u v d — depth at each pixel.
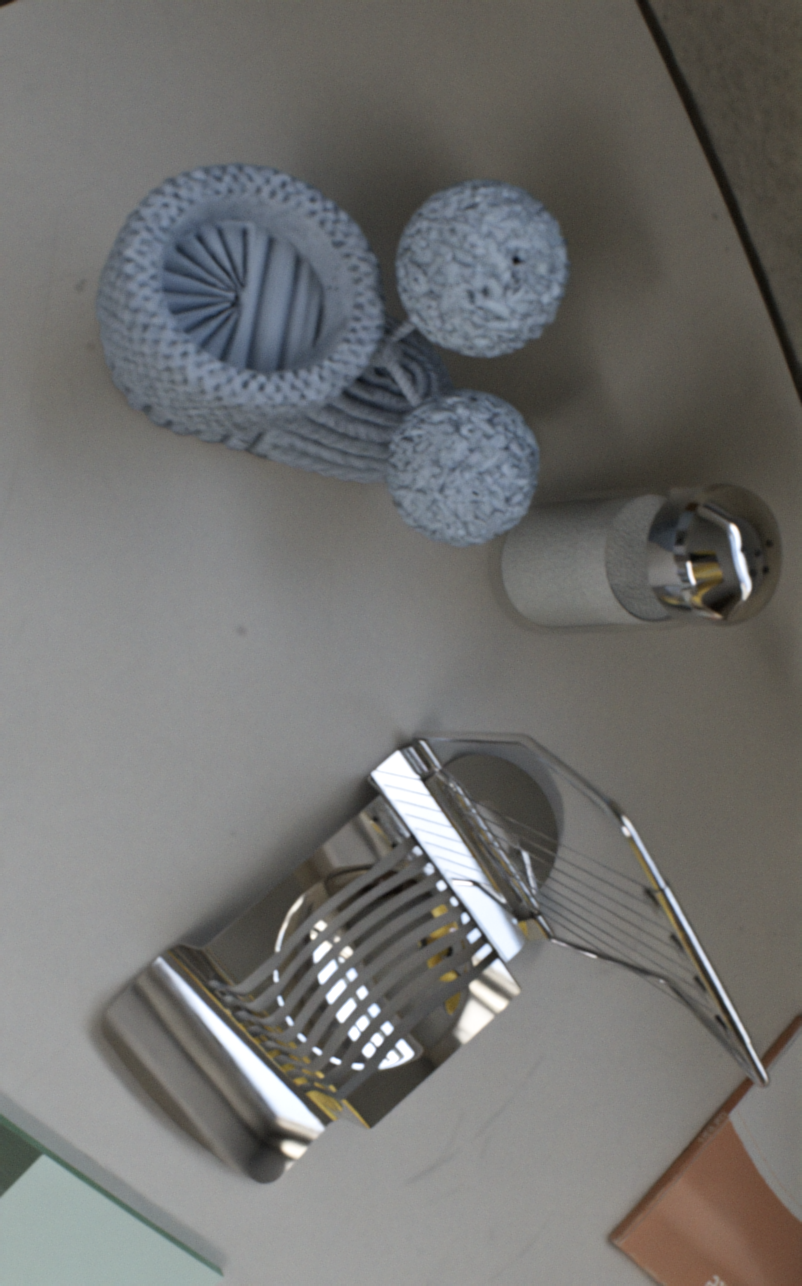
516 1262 0.345
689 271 0.274
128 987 0.257
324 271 0.184
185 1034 0.267
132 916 0.256
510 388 0.261
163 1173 0.278
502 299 0.171
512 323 0.176
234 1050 0.275
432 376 0.225
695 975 0.200
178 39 0.202
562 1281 0.358
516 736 0.225
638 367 0.275
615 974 0.328
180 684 0.246
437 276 0.171
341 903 0.265
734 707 0.321
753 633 0.317
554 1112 0.333
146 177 0.209
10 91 0.191
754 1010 0.362
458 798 0.272
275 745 0.260
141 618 0.238
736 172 0.294
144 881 0.255
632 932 0.327
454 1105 0.315
